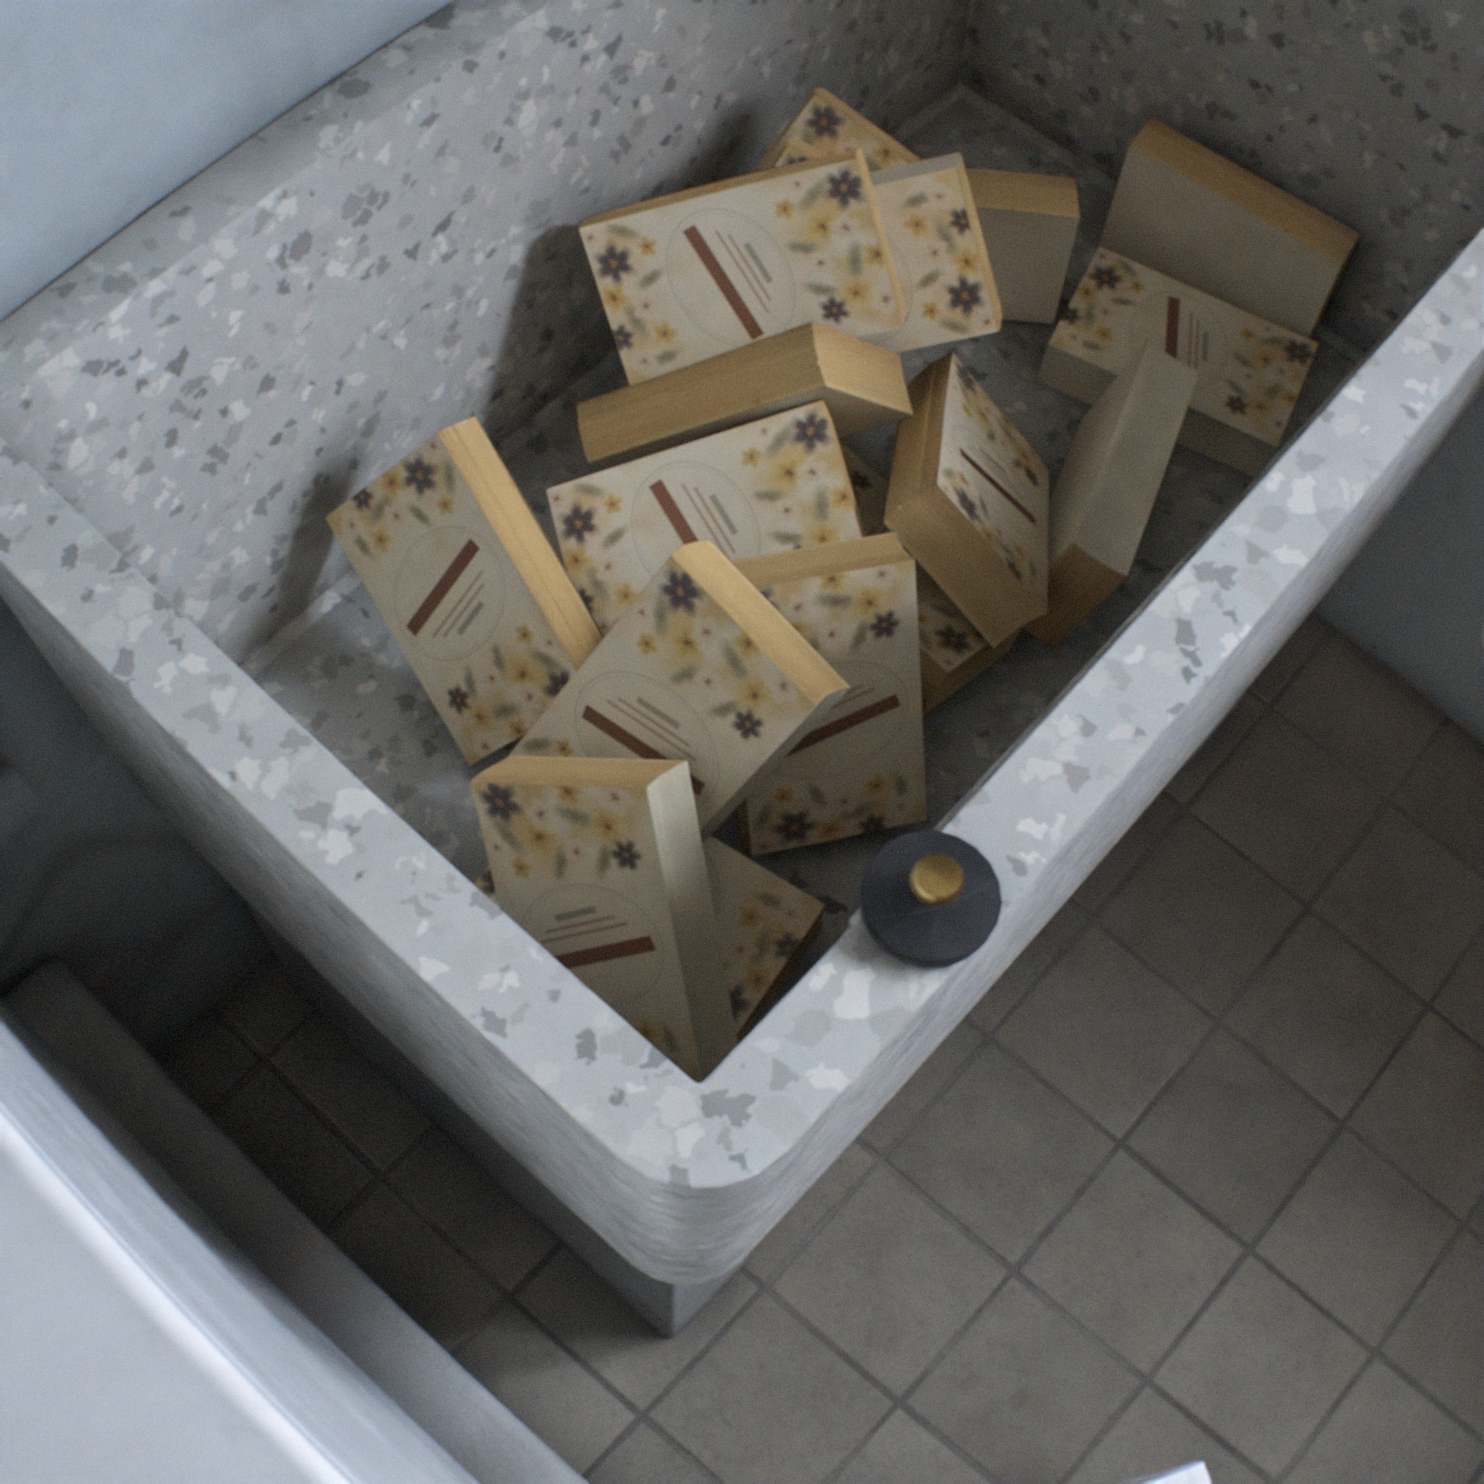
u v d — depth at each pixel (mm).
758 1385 1465
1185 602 810
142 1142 1231
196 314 912
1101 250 1296
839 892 1107
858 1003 719
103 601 785
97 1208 415
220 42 850
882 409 1116
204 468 998
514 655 1063
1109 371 1245
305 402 1035
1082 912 1671
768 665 936
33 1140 413
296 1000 1596
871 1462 1439
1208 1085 1599
